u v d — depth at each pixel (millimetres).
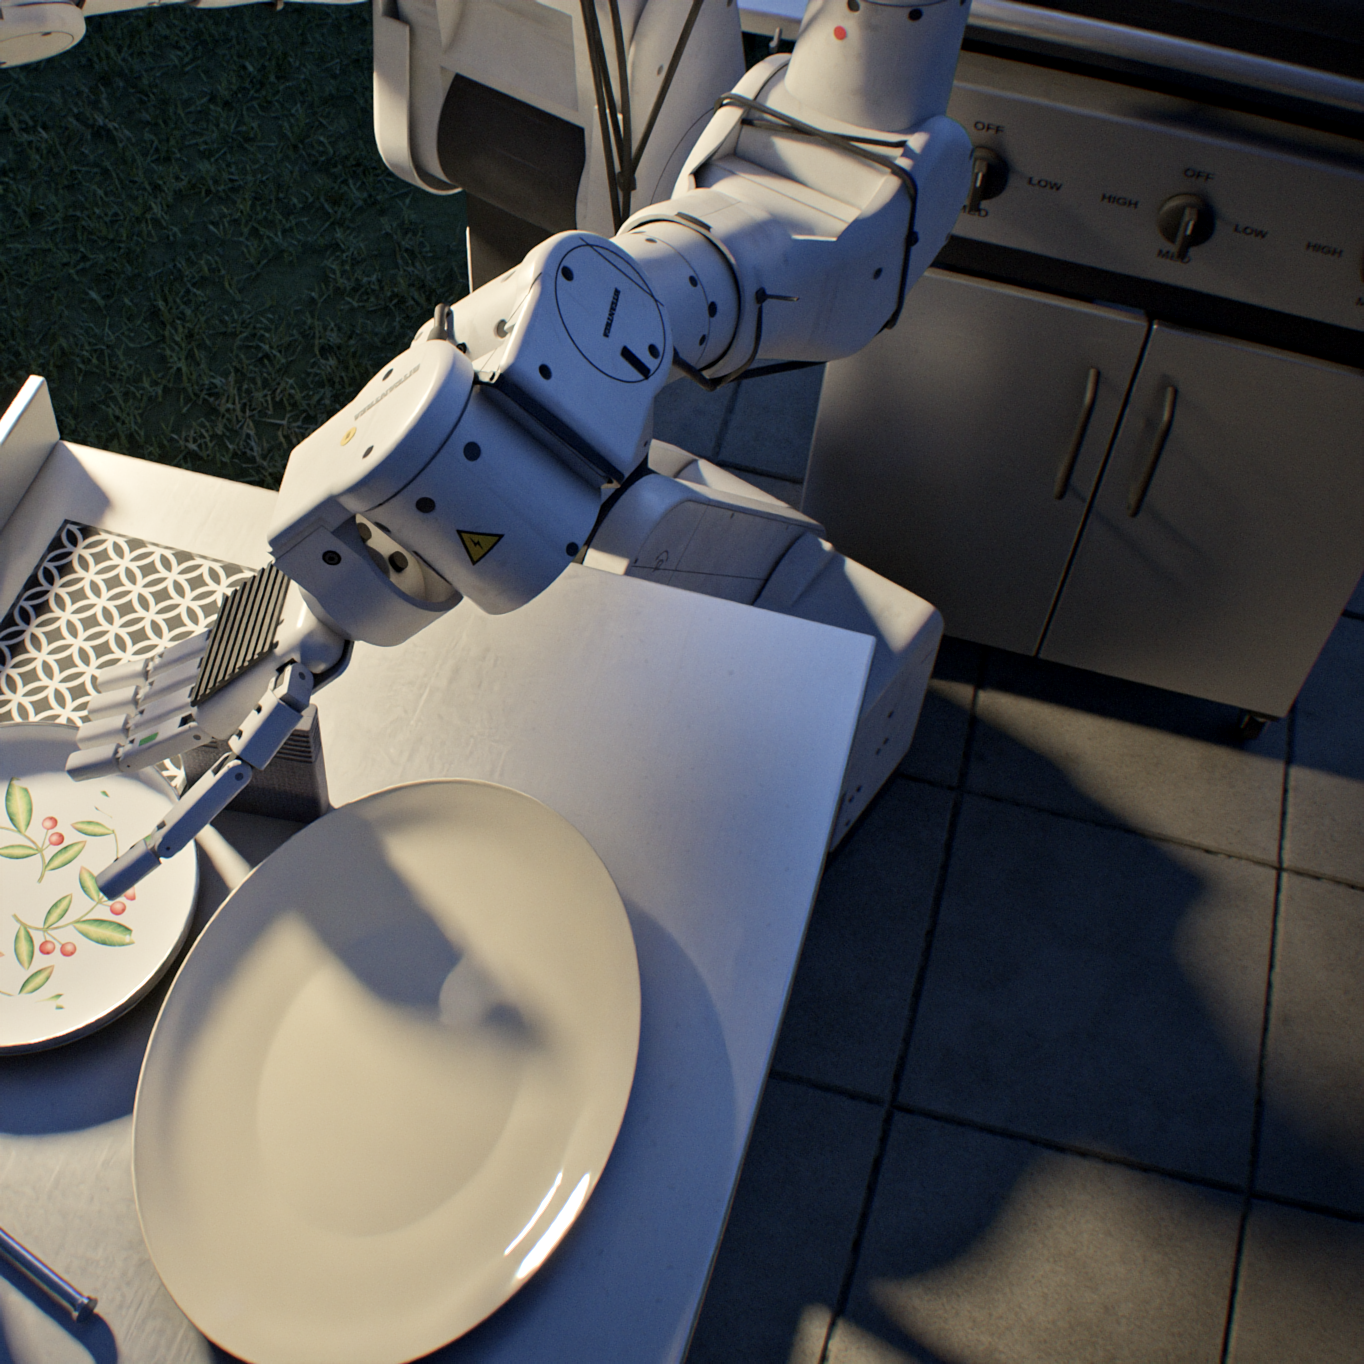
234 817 1081
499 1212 905
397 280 2700
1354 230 1510
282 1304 877
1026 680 2195
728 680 1124
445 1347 871
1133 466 1819
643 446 1509
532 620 1163
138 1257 910
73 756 910
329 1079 964
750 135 986
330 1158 935
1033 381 1789
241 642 854
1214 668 1988
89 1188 936
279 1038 981
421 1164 930
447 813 1051
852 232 924
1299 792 2060
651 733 1102
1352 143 1497
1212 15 1458
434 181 1346
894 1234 1764
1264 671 1961
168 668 931
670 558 1569
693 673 1129
